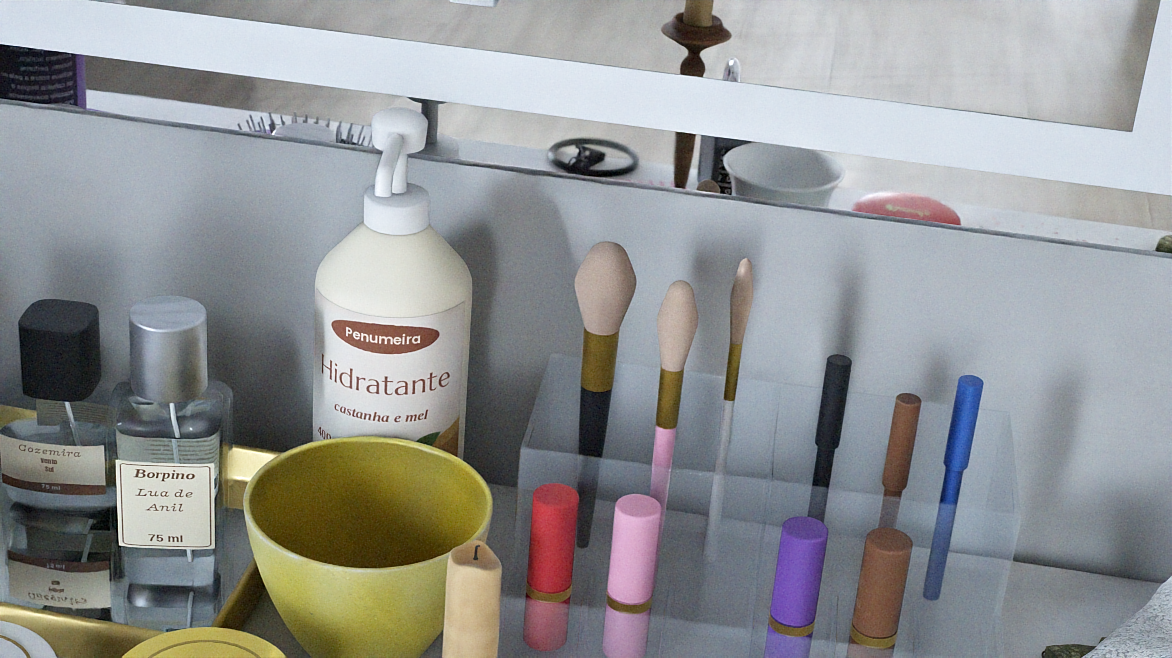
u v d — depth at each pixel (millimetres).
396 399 866
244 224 944
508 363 956
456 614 585
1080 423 923
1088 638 899
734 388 879
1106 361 908
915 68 829
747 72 841
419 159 915
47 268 972
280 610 817
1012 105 829
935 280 903
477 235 928
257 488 831
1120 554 951
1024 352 912
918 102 835
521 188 914
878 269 905
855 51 829
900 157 846
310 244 944
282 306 961
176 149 932
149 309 821
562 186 910
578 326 941
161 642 762
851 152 849
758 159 857
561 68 852
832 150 850
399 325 850
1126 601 927
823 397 874
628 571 829
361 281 850
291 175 929
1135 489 934
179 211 946
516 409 966
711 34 836
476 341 953
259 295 960
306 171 927
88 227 958
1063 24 811
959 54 823
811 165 855
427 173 918
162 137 930
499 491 969
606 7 838
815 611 834
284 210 938
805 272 911
